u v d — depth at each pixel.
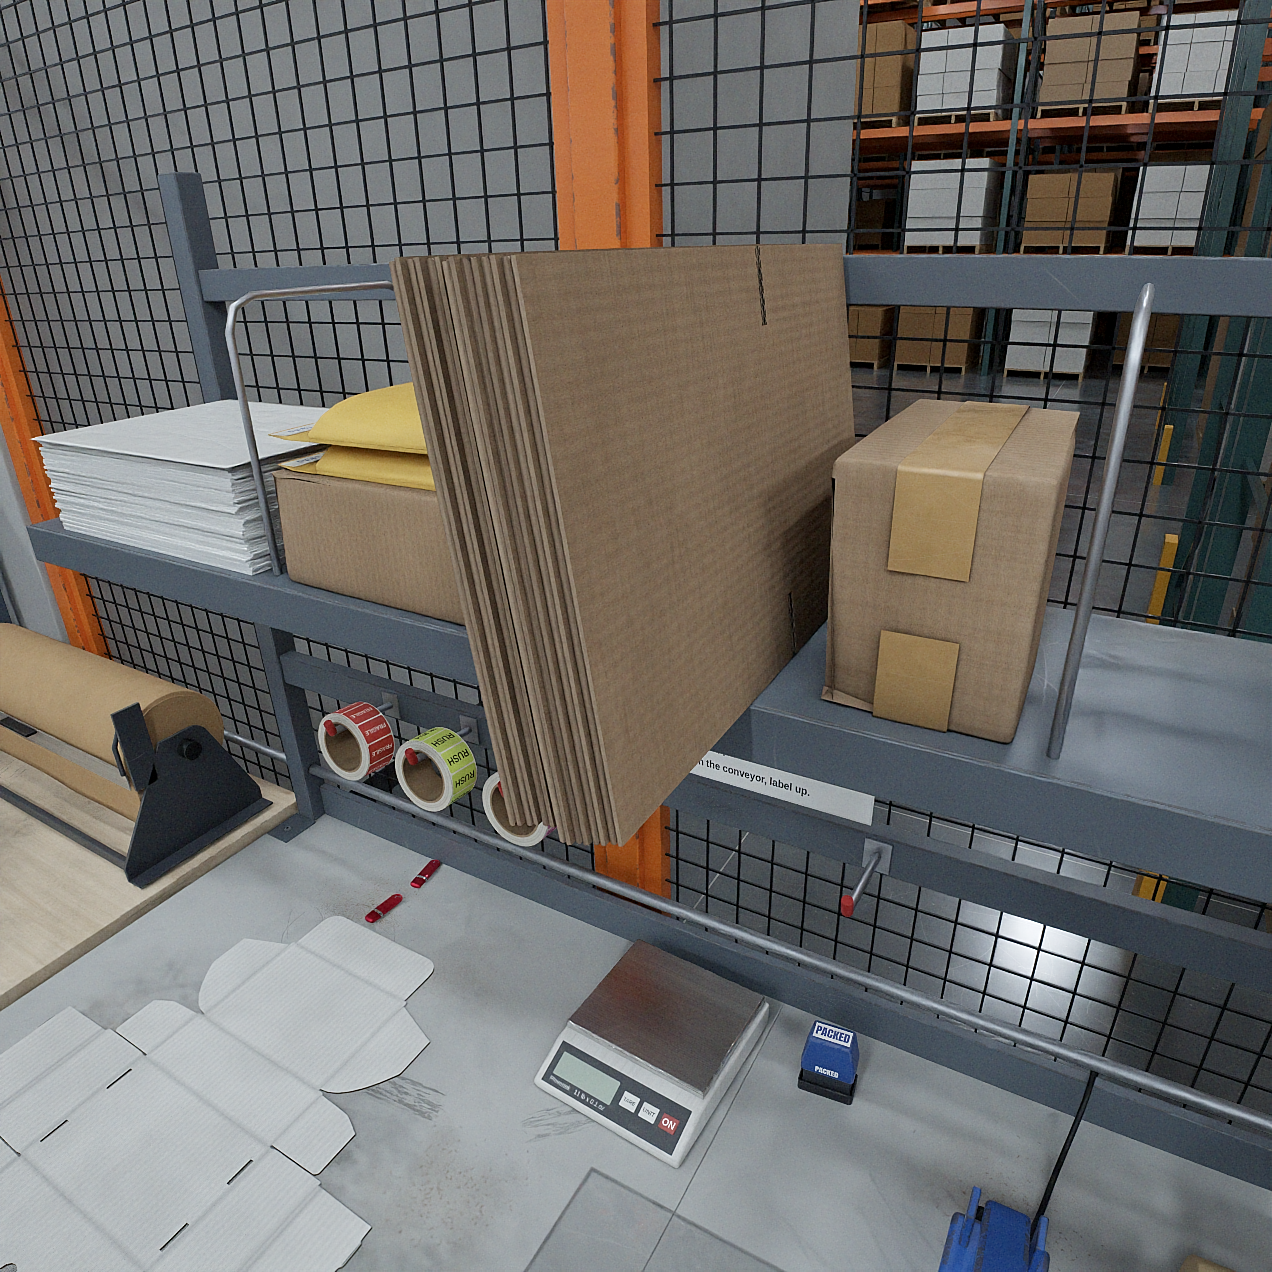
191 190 1.083
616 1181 0.896
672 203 0.903
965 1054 0.988
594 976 1.157
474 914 1.270
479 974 1.164
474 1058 1.041
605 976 1.087
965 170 0.757
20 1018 1.098
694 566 0.499
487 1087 1.003
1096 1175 0.882
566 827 0.446
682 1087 0.948
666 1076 0.957
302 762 1.436
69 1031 1.076
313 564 0.790
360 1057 1.040
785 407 0.605
